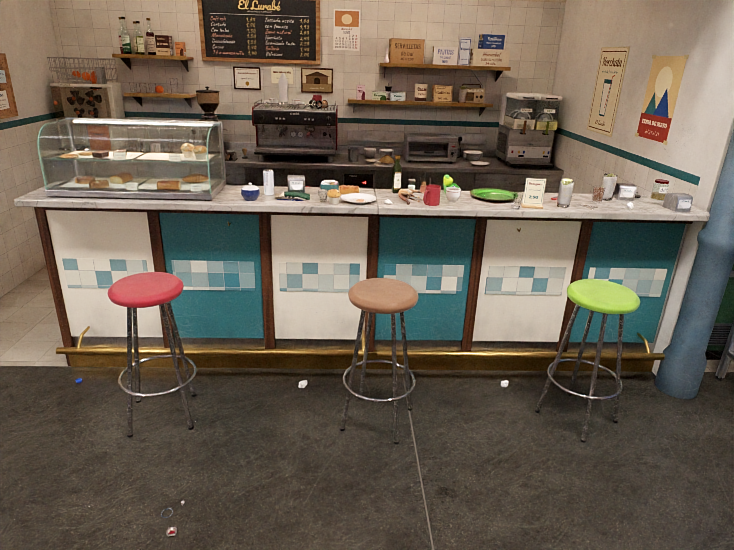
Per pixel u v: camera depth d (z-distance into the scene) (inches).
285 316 124.42
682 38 123.15
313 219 115.61
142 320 123.57
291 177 116.25
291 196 111.22
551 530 87.12
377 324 126.05
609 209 112.45
